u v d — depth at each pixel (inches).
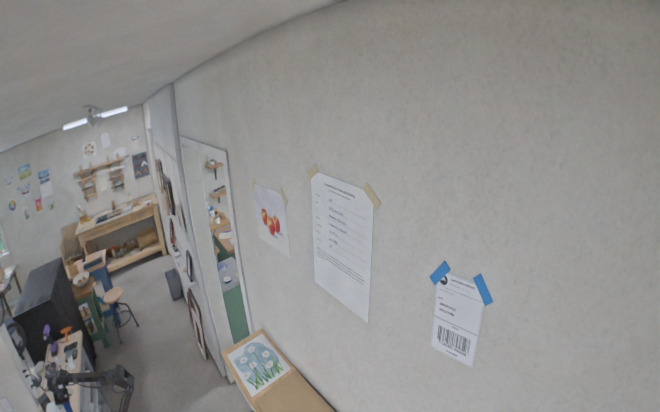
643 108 7.14
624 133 8.26
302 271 34.36
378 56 19.20
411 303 21.91
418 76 17.19
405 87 18.16
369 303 25.96
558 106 10.91
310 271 32.89
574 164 10.82
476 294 17.09
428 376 21.89
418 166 18.85
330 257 29.11
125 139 177.20
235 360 44.64
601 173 9.67
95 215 166.65
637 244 8.36
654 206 7.37
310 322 35.86
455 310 18.66
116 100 79.69
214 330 99.63
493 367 16.77
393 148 20.17
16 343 91.29
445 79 15.78
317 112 25.79
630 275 8.80
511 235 14.53
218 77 43.22
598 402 10.40
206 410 91.39
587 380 11.11
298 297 36.81
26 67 12.16
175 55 32.55
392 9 17.27
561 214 11.86
